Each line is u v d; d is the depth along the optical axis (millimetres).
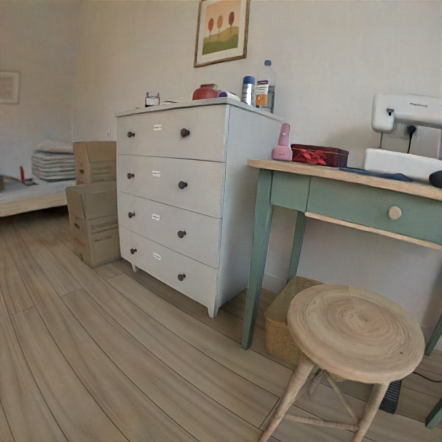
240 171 959
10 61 1890
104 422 568
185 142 948
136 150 1156
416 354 347
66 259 1535
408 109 622
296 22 998
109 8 1908
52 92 2422
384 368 327
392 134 878
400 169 654
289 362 884
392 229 560
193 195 975
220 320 1126
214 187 903
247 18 1126
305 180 683
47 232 1965
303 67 1045
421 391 673
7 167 2227
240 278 1166
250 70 1213
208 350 932
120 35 1851
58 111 2561
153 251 1222
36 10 1875
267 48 1125
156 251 1205
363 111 936
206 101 833
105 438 519
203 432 590
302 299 534
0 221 2108
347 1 827
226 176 892
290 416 504
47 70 2277
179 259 1106
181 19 1409
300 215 1131
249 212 1090
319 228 1175
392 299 1003
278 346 889
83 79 2407
